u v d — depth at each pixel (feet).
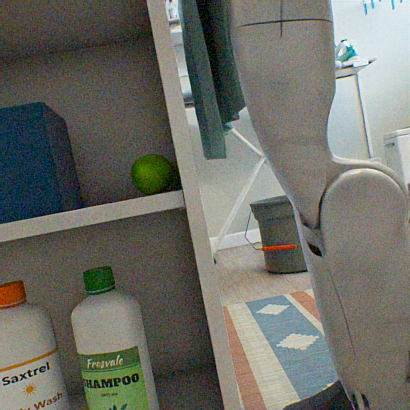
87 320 1.703
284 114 1.398
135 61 2.346
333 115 9.192
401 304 1.376
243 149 9.120
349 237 1.390
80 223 1.508
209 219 9.139
